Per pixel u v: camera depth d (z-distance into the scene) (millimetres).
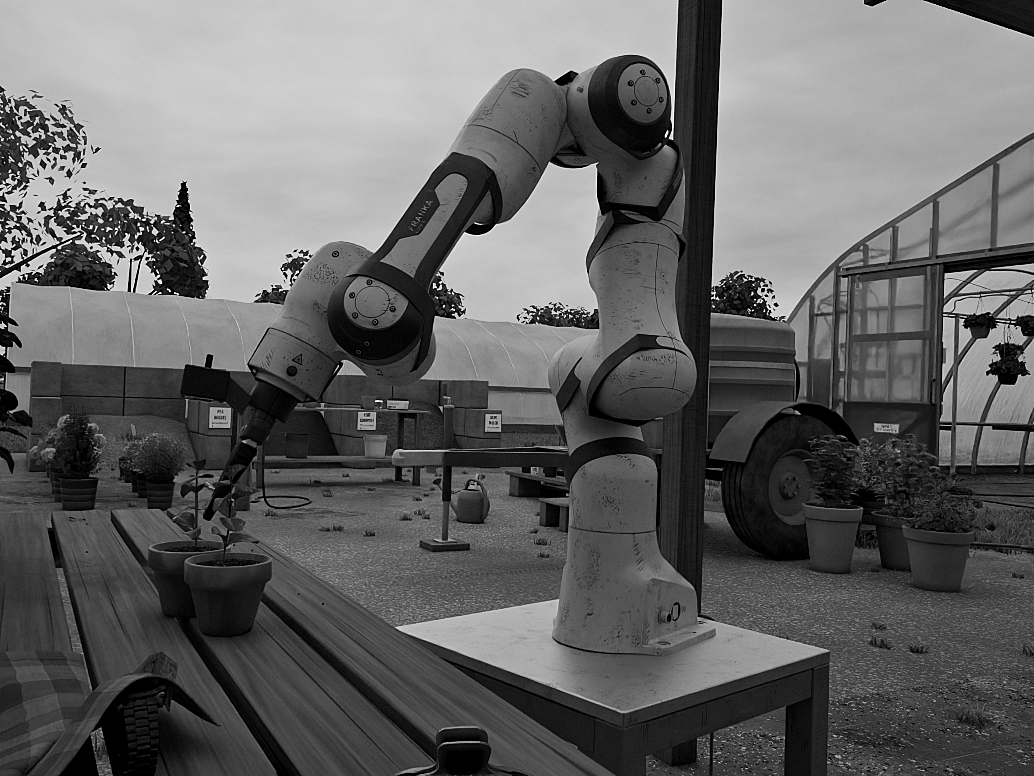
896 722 2989
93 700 579
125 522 1624
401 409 9995
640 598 1112
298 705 720
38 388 10439
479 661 1060
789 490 6118
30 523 1580
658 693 961
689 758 2580
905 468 5746
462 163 1007
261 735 686
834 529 5574
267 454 11524
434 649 1123
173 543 1026
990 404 14810
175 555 959
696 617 1215
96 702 575
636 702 930
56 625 933
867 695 3254
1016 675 3586
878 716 3039
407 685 777
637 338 1067
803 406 6228
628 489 1123
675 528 2570
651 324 1093
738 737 2795
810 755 1133
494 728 685
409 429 12887
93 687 791
